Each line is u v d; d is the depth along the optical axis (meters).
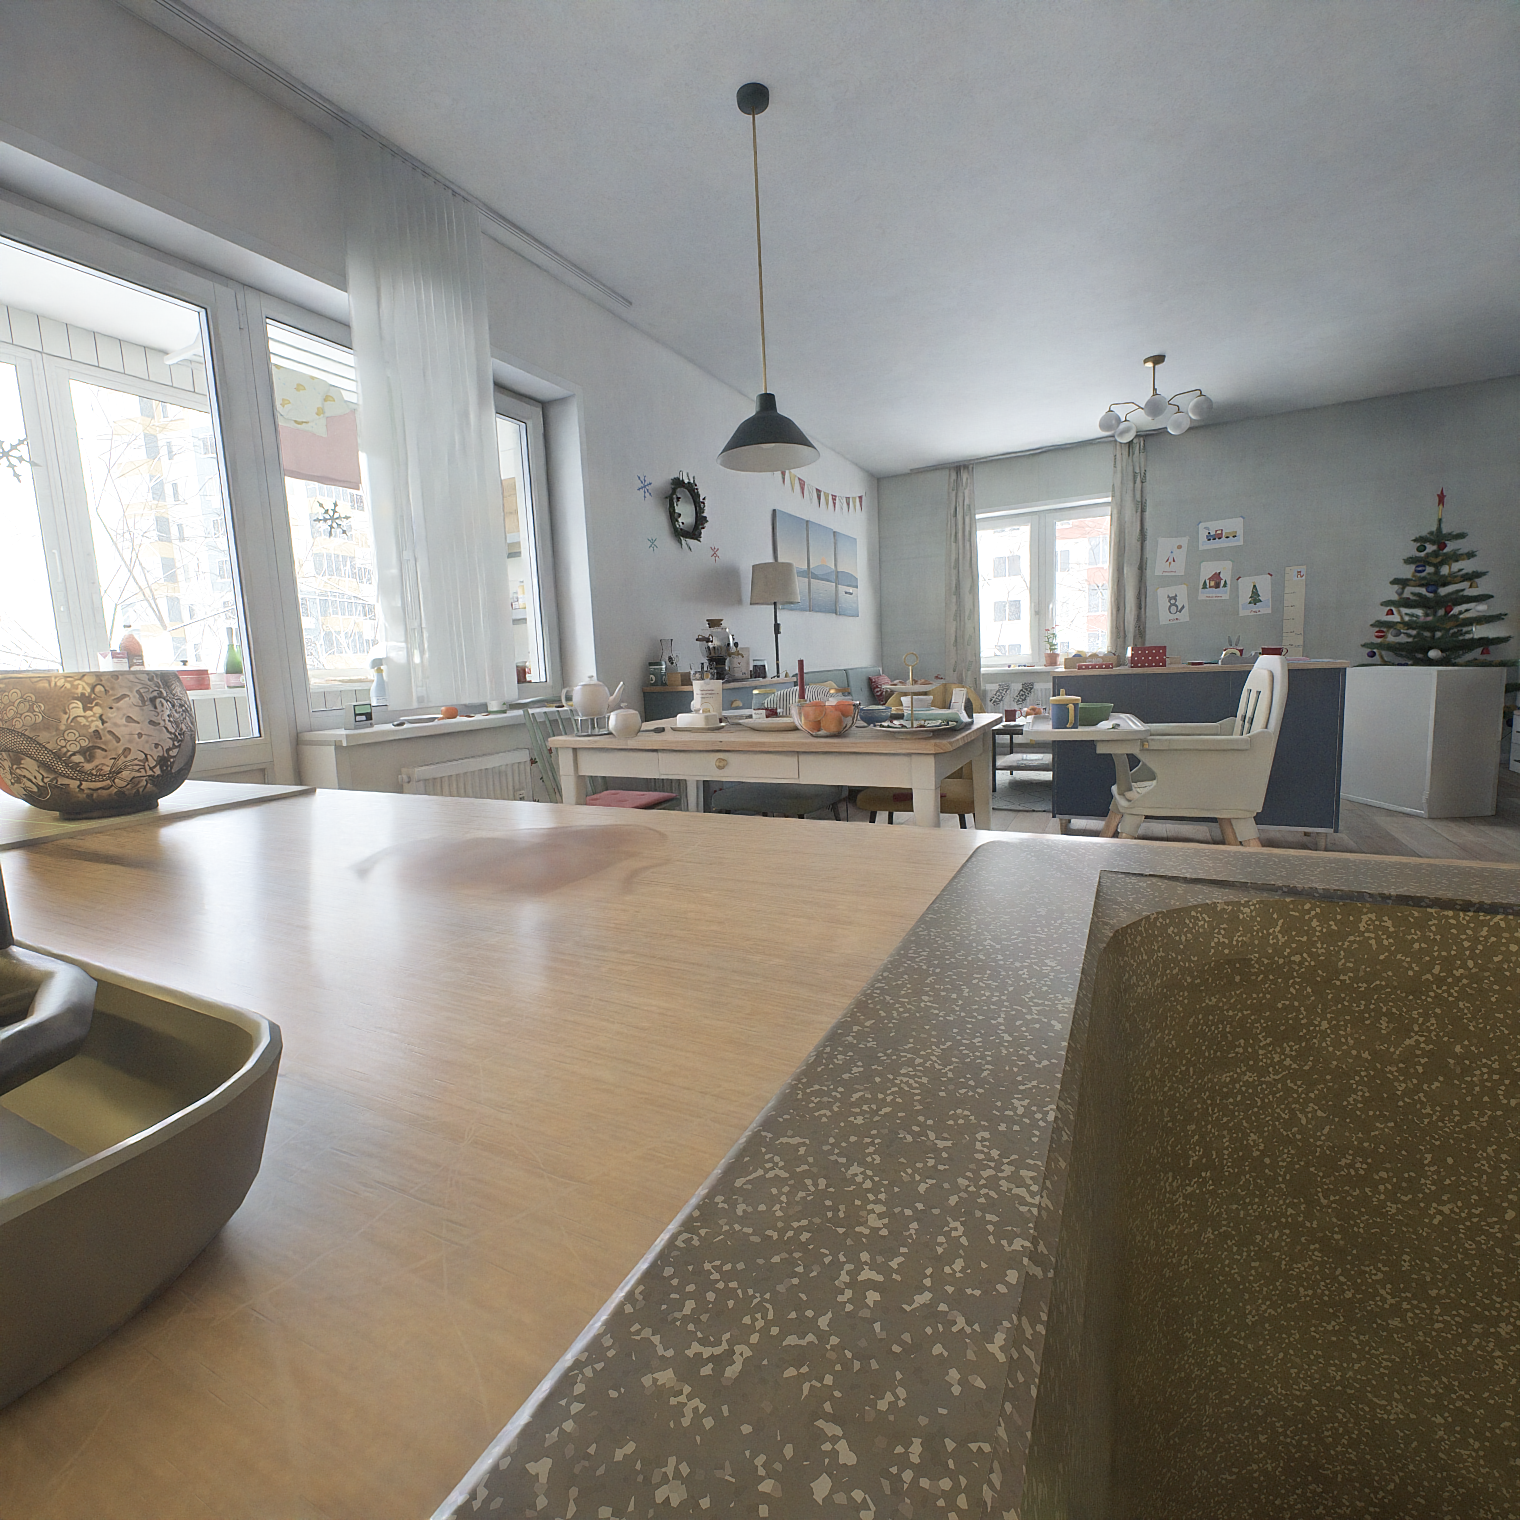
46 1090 0.110
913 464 6.617
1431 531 4.845
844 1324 0.062
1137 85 2.249
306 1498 0.059
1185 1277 0.165
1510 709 4.705
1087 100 2.302
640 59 2.068
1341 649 5.611
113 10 1.821
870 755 1.922
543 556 3.403
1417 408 5.241
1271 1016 0.162
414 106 2.200
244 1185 0.083
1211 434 5.813
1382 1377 0.164
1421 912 0.153
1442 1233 0.156
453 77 2.100
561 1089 0.114
